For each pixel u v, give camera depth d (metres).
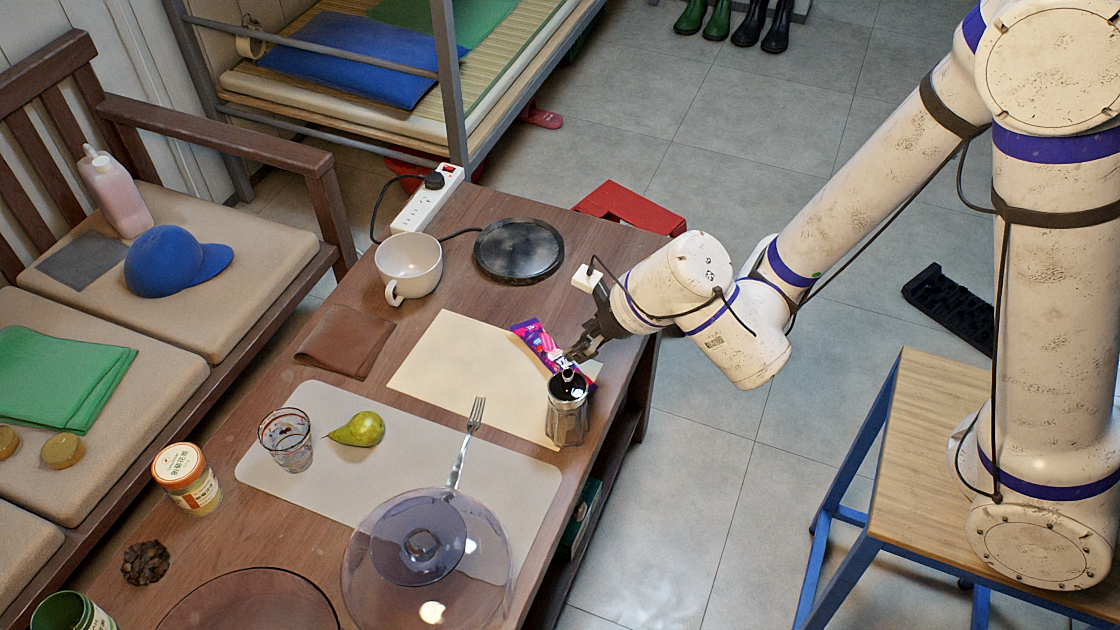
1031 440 0.860
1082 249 0.694
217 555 1.157
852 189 0.961
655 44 3.445
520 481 1.241
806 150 2.944
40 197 2.004
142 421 1.637
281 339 2.316
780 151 2.938
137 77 2.178
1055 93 0.604
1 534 1.462
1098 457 0.844
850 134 3.015
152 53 2.202
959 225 2.673
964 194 2.783
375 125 2.283
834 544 1.901
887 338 2.336
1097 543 0.874
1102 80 0.580
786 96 3.183
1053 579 0.947
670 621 1.775
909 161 0.891
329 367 1.384
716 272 1.050
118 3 2.000
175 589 1.122
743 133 3.012
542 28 2.593
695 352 2.295
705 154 2.922
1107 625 1.102
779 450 2.076
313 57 2.297
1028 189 0.684
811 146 2.961
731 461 2.053
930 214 2.709
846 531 1.924
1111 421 0.856
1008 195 0.708
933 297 2.414
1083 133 0.629
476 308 1.487
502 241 1.587
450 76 1.977
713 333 1.065
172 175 2.405
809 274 1.088
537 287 1.525
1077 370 0.778
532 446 1.287
